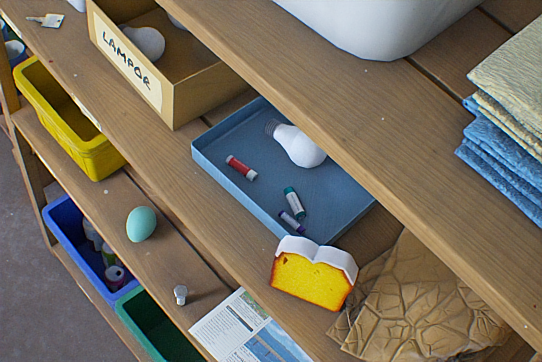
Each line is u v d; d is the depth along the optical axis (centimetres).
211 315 126.1
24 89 133.0
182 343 188.7
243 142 98.0
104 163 136.9
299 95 55.9
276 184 94.2
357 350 78.4
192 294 128.6
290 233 89.7
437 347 76.9
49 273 204.6
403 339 78.8
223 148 96.9
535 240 49.7
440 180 52.2
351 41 57.6
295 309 83.5
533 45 50.7
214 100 99.7
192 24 60.8
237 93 102.9
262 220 89.5
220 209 91.1
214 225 89.5
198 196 91.9
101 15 98.4
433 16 55.2
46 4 112.2
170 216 138.4
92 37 106.3
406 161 52.9
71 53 105.6
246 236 89.0
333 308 82.9
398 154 53.3
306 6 58.8
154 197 140.7
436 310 80.6
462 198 51.4
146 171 93.4
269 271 86.3
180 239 135.4
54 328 194.0
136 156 94.8
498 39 63.6
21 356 187.1
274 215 91.1
